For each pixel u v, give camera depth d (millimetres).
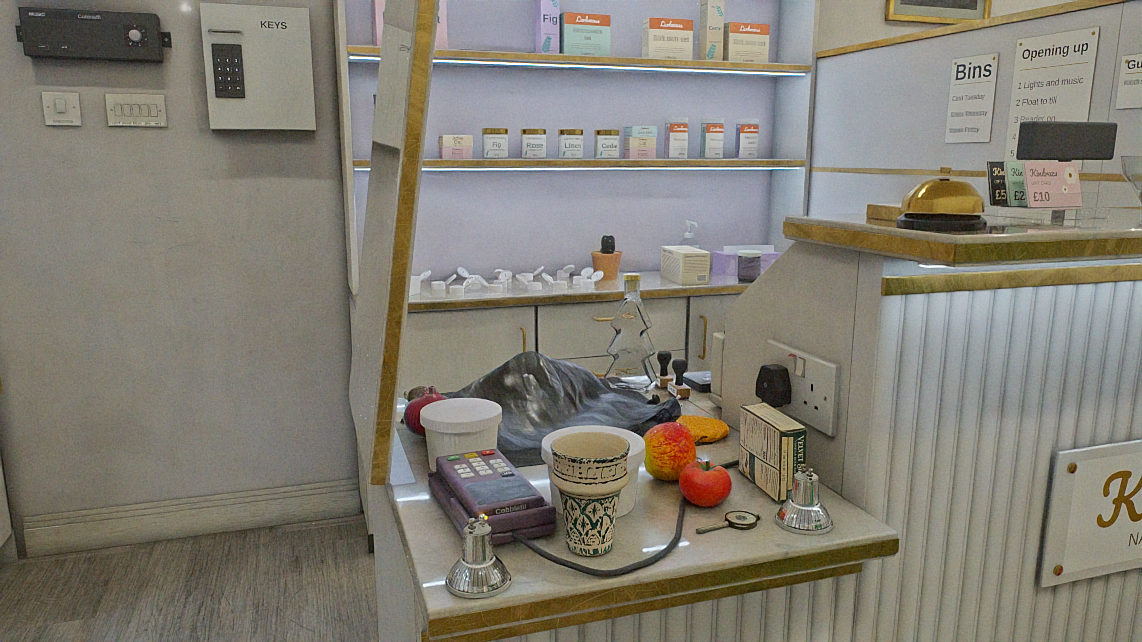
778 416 965
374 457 961
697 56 2731
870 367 895
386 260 953
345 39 2186
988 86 2001
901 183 2314
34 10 2093
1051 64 1832
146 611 2099
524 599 741
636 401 1308
